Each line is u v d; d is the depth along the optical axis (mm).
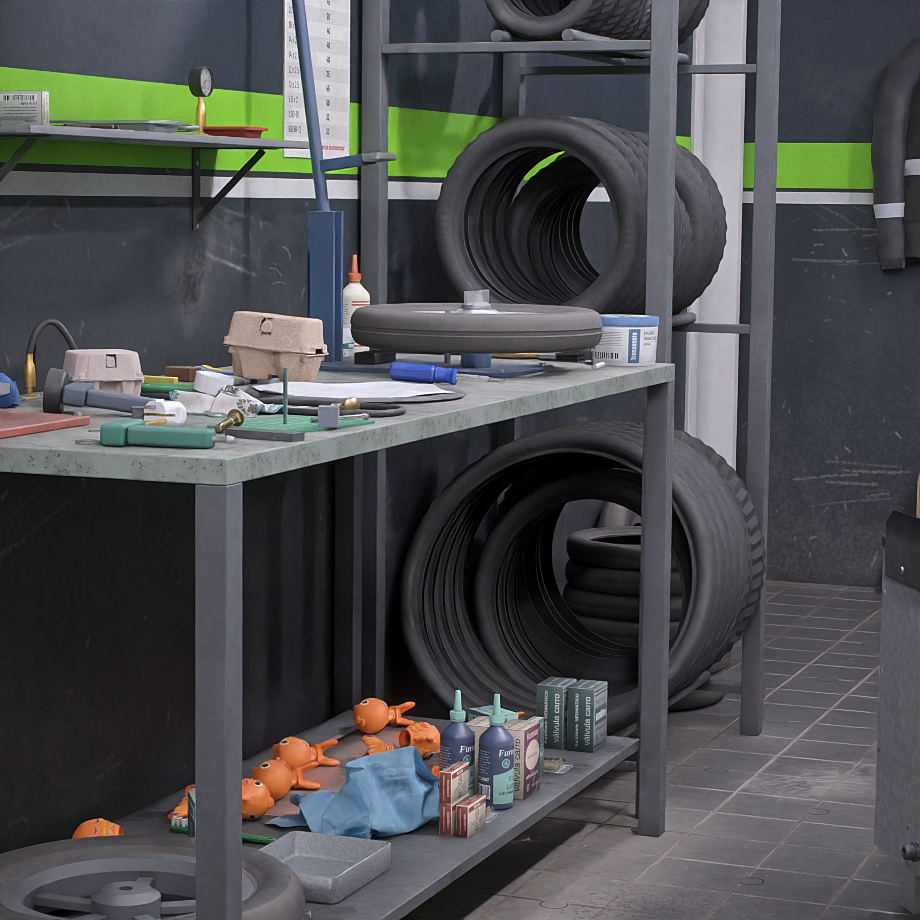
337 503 4454
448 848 3538
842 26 6970
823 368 7090
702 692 5350
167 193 3808
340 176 4427
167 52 3786
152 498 3814
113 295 3664
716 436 7161
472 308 3936
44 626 3524
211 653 2637
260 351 3630
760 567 4983
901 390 7010
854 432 7075
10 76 3362
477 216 4568
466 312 3927
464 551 4950
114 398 3072
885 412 7034
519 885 3974
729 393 7133
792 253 7091
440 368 3683
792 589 7050
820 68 7006
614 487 4802
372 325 3837
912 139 6835
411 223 4758
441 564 4844
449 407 3283
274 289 4190
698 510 4579
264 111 4118
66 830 3614
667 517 4228
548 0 4686
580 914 3817
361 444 2947
